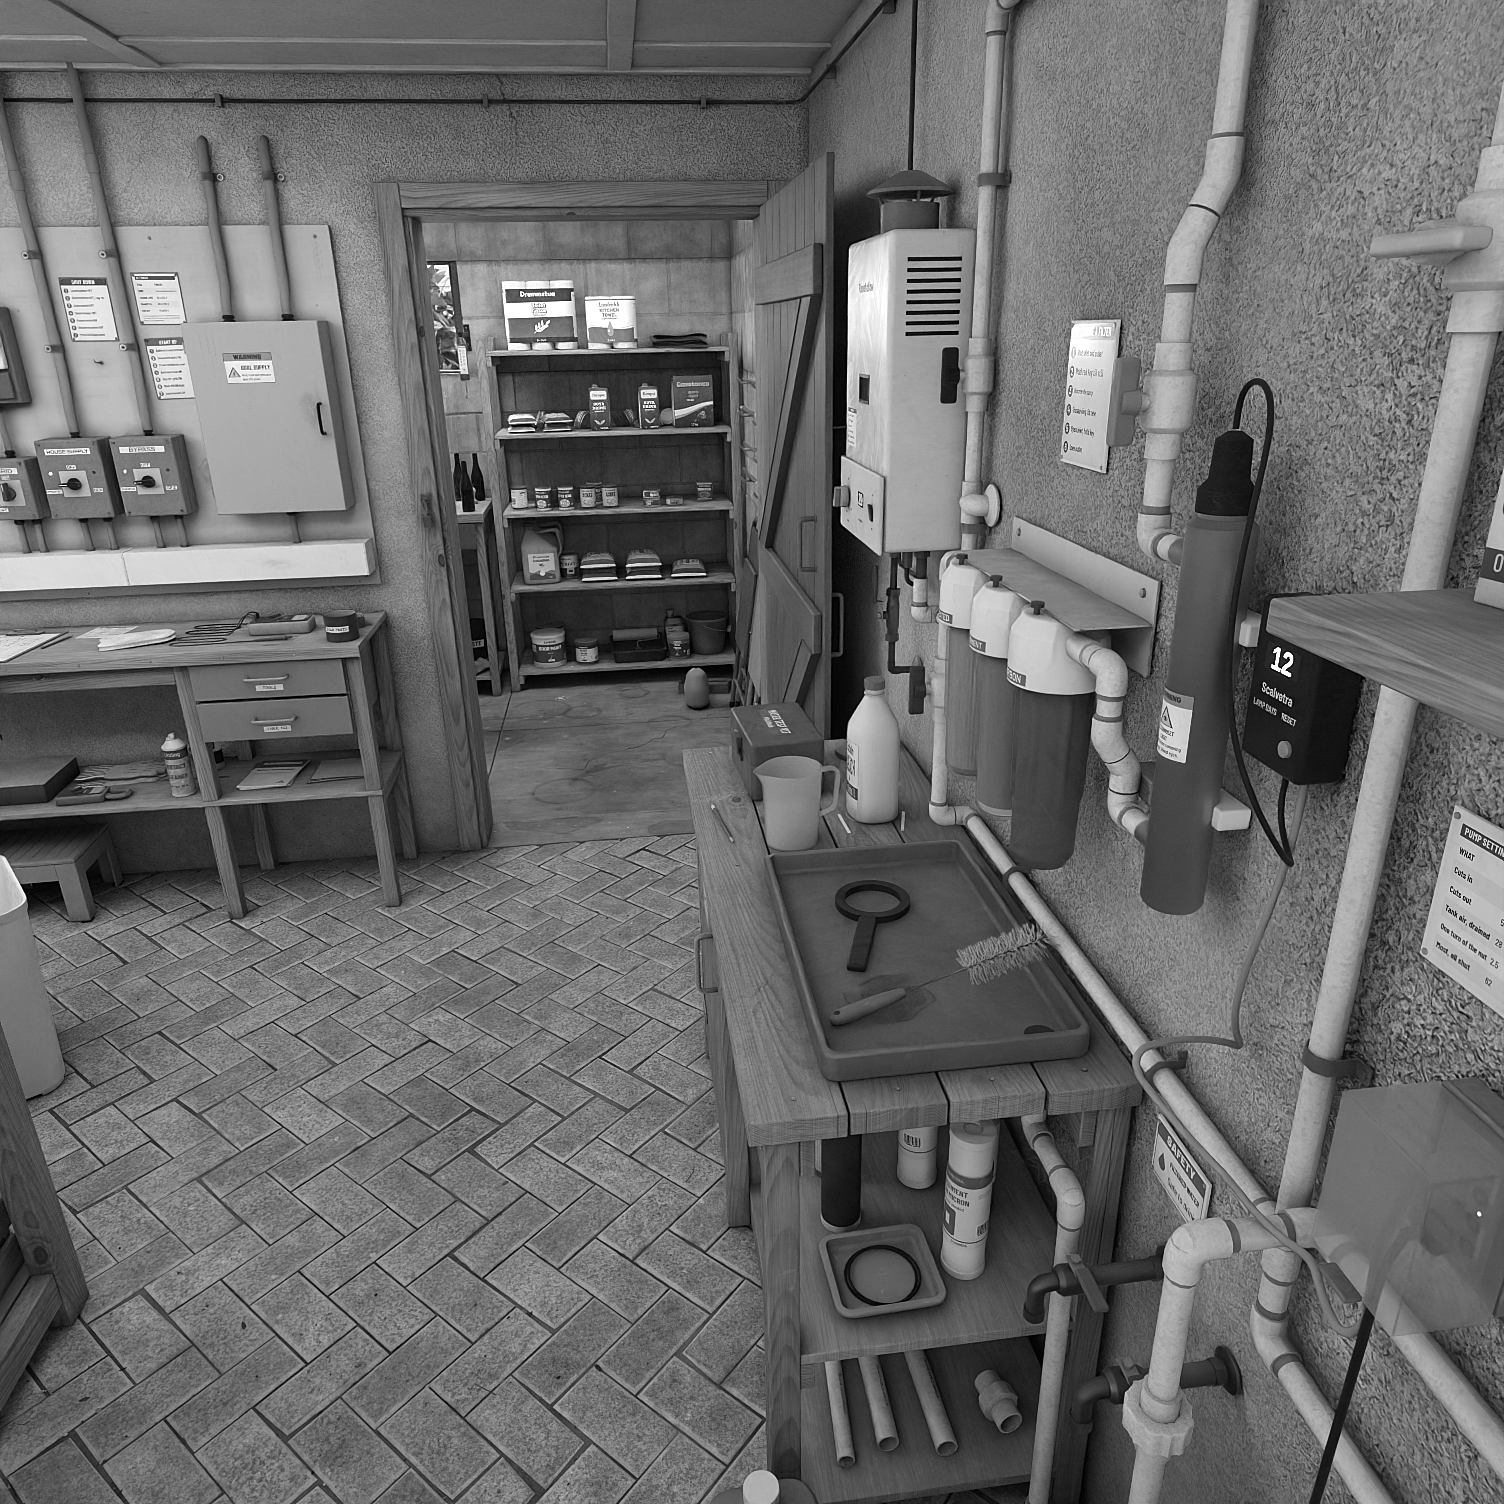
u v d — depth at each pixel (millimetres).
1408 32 801
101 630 3247
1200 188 1007
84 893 3297
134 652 3016
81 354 3039
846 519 2138
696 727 4851
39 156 2877
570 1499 1653
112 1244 2138
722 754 2370
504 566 5151
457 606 3445
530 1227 2158
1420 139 796
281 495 3120
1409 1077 870
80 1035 2782
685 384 5063
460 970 3035
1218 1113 1175
